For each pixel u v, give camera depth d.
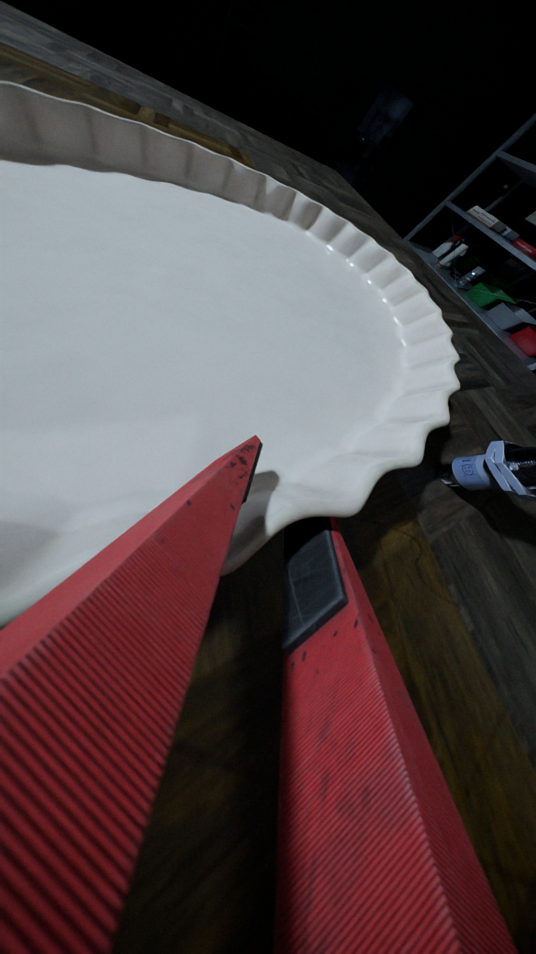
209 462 0.081
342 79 6.852
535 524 0.135
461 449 0.149
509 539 0.121
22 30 0.305
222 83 5.313
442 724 0.069
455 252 1.742
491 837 0.060
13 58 0.238
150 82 0.415
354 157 10.940
